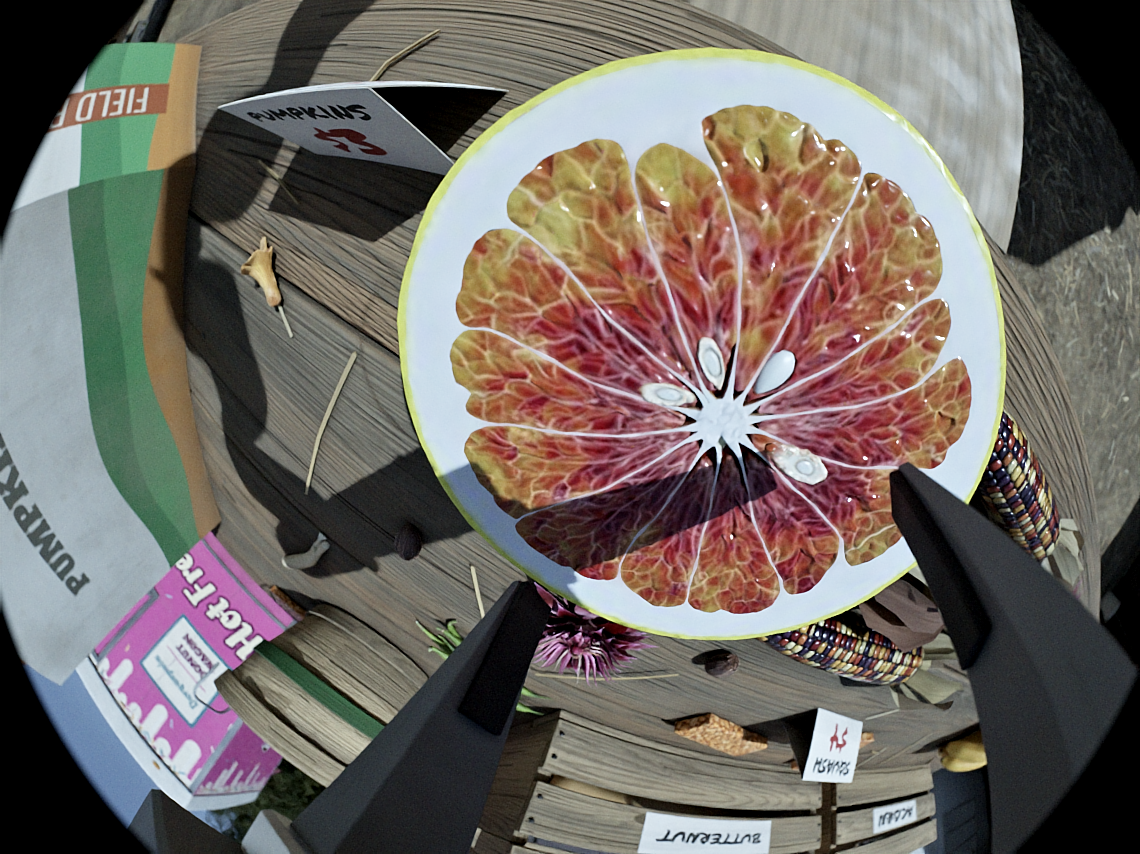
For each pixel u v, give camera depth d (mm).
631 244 62
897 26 88
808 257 55
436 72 107
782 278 58
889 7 80
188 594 1359
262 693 199
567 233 64
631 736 311
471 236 68
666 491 82
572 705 303
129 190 91
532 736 314
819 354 62
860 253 51
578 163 58
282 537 319
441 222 68
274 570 388
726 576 89
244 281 182
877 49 110
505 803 238
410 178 133
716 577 90
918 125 130
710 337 66
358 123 83
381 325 169
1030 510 83
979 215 139
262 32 88
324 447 222
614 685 264
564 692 290
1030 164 356
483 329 76
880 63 116
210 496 359
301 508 272
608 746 290
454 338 79
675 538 88
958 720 231
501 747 50
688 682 241
